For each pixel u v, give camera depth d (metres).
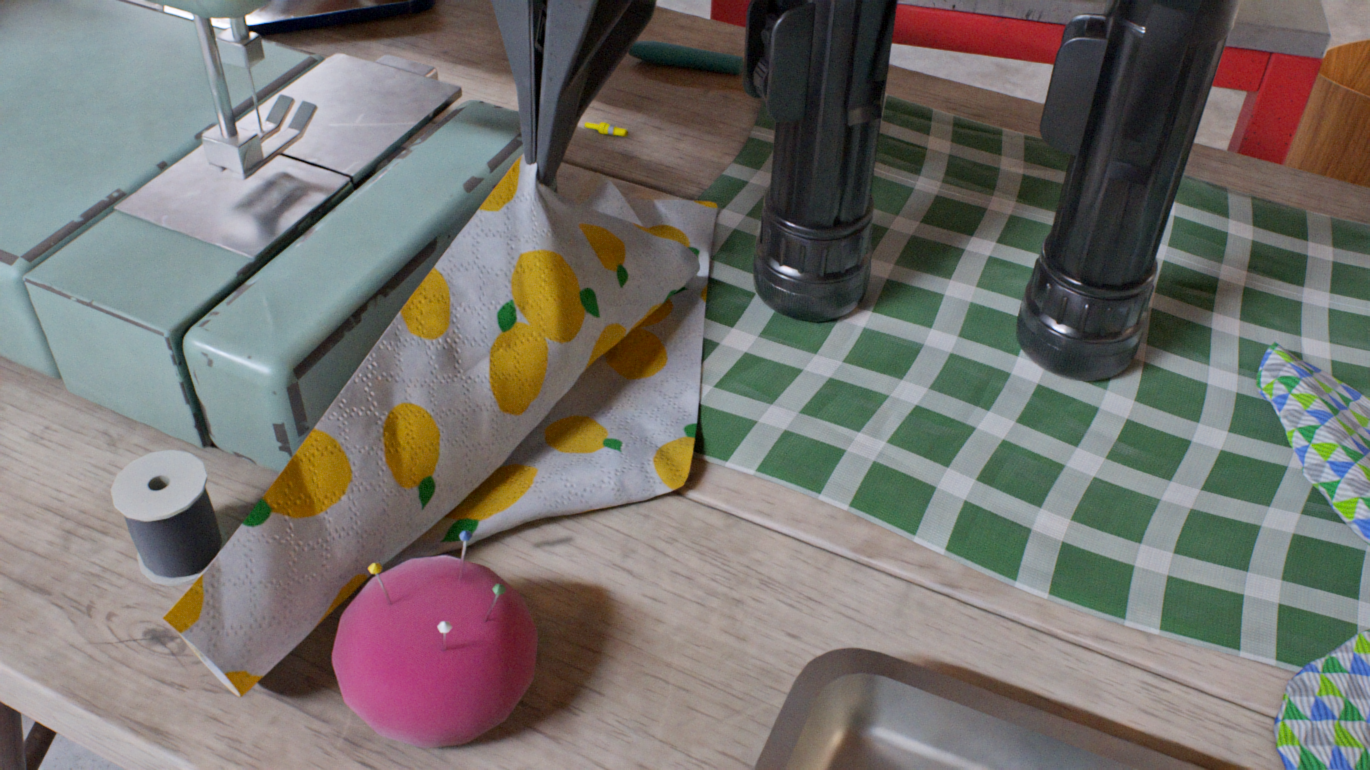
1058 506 0.463
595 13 0.458
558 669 0.409
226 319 0.434
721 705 0.401
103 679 0.401
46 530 0.445
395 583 0.381
